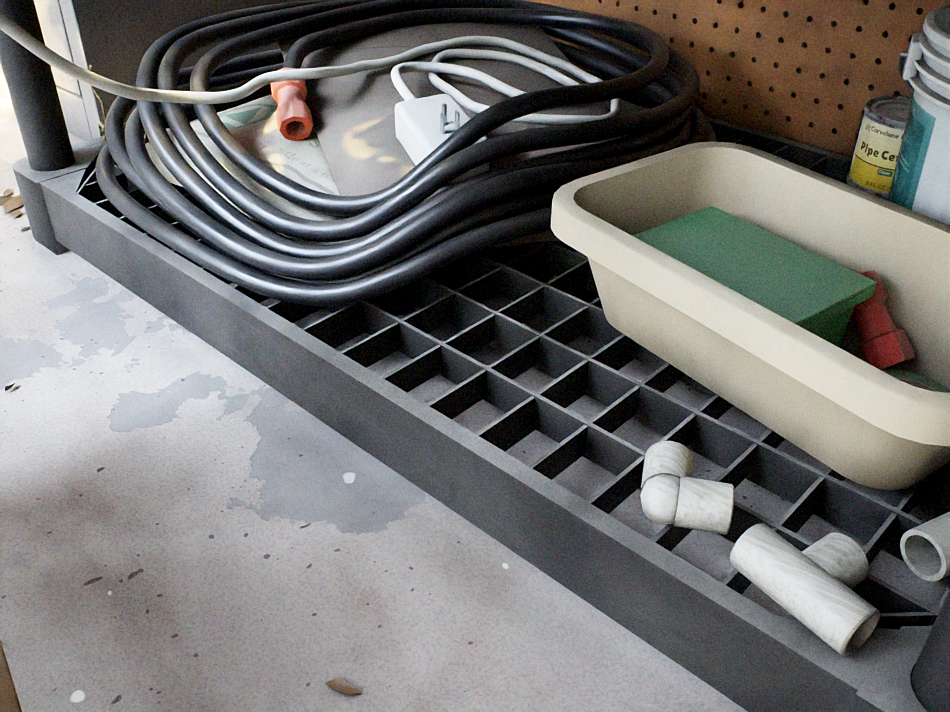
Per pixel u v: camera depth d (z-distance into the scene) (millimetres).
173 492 620
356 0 972
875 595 466
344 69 833
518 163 671
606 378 616
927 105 650
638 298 594
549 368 652
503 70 925
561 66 951
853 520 525
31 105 835
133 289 801
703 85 1014
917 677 406
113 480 630
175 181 829
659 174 662
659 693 494
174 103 747
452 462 562
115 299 826
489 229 647
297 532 591
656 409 596
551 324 795
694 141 843
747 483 631
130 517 601
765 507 612
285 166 762
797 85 940
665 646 493
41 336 776
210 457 650
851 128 920
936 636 390
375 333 647
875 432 475
